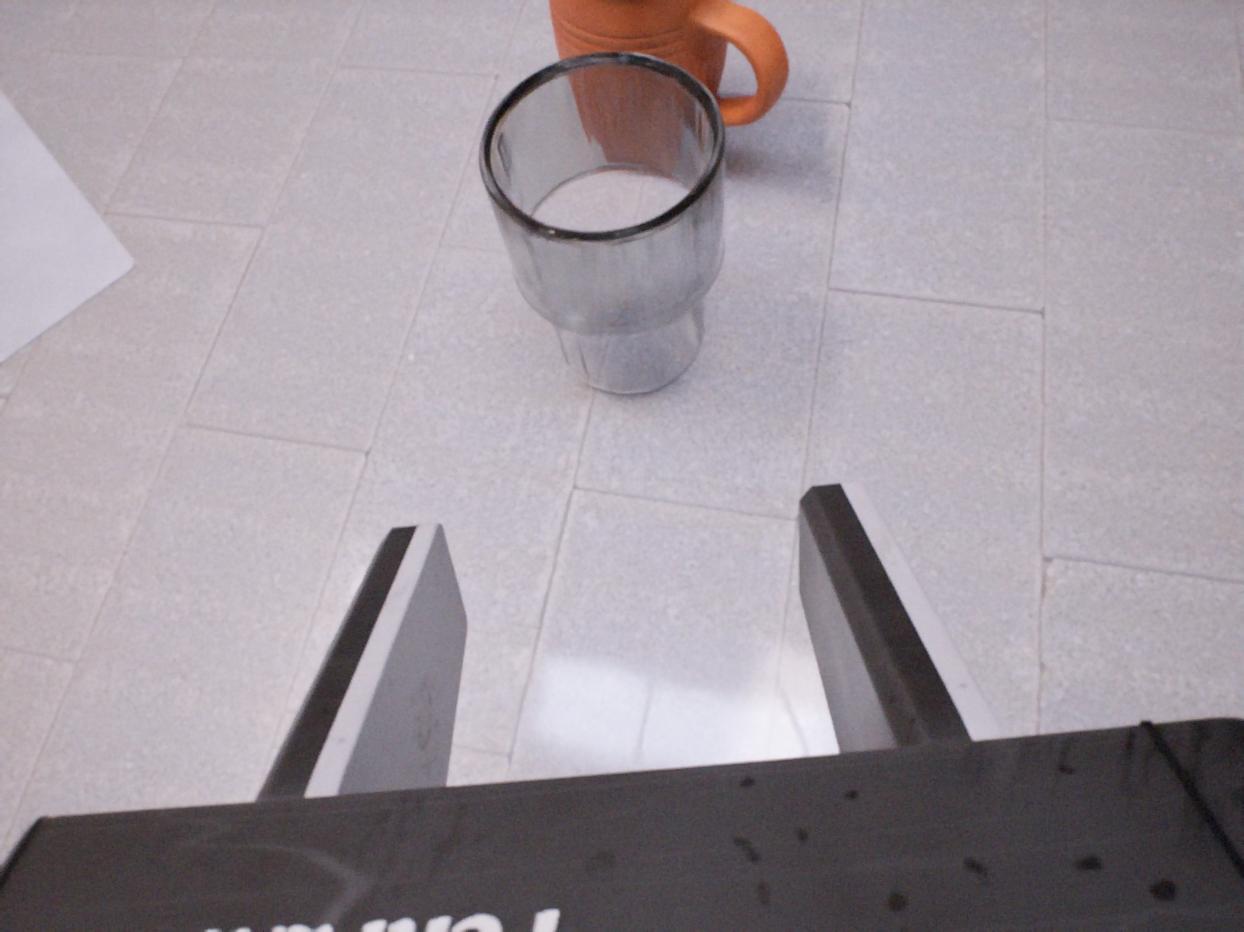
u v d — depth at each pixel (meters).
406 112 0.459
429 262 0.418
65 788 0.334
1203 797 0.057
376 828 0.062
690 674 0.329
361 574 0.358
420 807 0.063
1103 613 0.323
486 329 0.399
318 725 0.088
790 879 0.055
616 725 0.324
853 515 0.114
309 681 0.342
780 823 0.059
